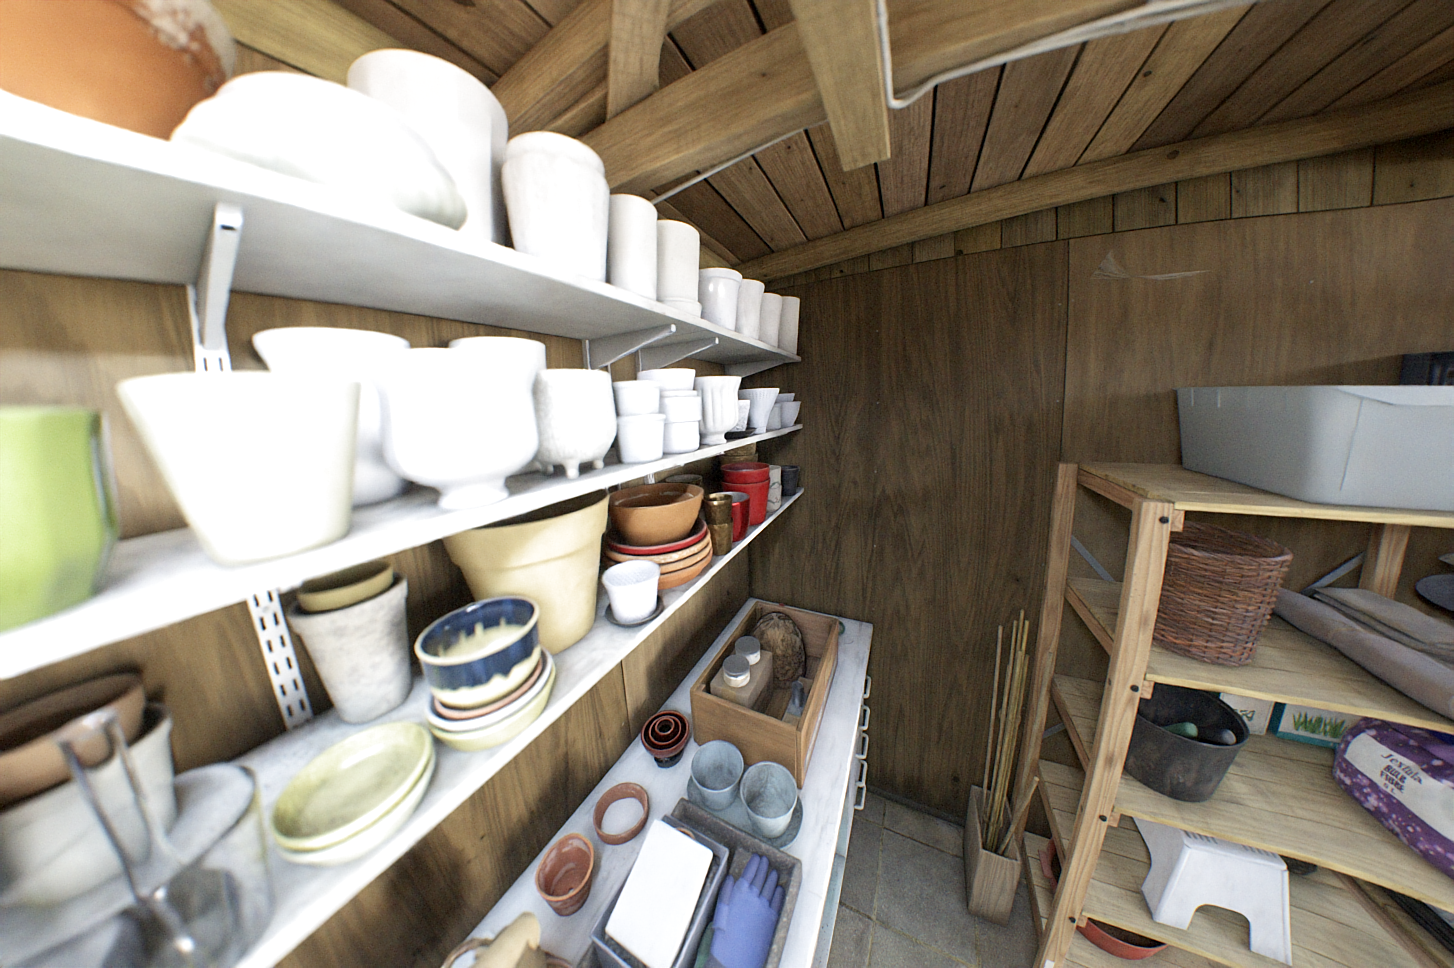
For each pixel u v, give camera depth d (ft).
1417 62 1.829
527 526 1.548
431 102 1.288
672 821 2.331
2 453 0.451
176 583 0.662
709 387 2.665
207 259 0.856
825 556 5.200
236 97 0.666
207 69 0.794
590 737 2.888
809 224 4.079
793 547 5.420
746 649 3.585
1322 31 1.647
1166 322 3.156
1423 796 1.786
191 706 1.113
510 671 1.298
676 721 3.285
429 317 1.836
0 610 0.457
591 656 1.788
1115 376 3.416
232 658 1.220
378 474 1.325
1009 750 3.811
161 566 0.756
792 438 5.177
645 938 1.716
